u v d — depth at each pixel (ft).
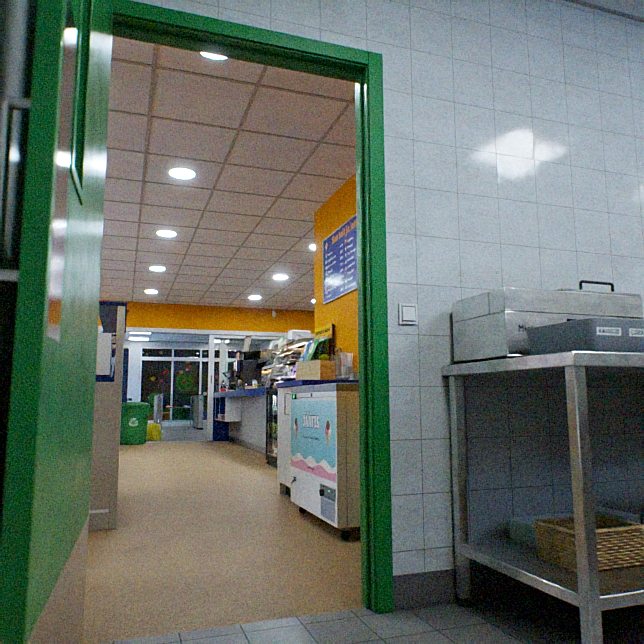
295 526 11.276
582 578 5.067
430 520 7.024
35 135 2.972
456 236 7.680
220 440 36.010
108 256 24.428
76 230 3.979
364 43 7.590
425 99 7.798
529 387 7.757
